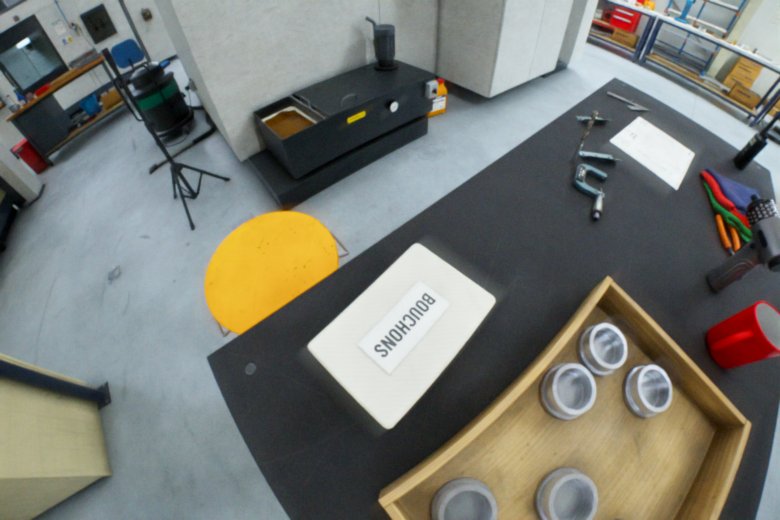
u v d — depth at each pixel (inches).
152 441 35.82
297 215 32.34
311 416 12.00
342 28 61.25
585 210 17.72
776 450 20.06
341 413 12.02
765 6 76.91
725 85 116.68
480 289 11.88
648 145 22.11
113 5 125.53
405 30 71.81
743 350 8.22
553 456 9.48
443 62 84.77
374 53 71.70
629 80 105.43
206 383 42.37
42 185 94.90
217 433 37.30
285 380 13.10
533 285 14.89
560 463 9.22
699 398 8.65
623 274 14.43
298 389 12.81
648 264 14.53
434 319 11.29
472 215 18.29
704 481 6.40
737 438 6.41
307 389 12.79
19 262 65.33
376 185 66.99
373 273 16.39
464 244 17.00
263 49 53.96
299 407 12.27
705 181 18.18
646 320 10.82
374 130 65.64
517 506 8.49
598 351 11.65
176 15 38.66
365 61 71.90
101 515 26.88
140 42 154.61
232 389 12.88
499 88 78.86
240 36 49.02
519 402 11.23
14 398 23.10
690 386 9.07
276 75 60.06
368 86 62.65
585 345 11.65
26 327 49.52
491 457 9.98
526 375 10.54
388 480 10.05
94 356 45.15
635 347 11.58
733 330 8.97
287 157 55.89
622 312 12.12
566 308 13.80
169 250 61.01
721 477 5.84
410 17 69.50
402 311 11.64
